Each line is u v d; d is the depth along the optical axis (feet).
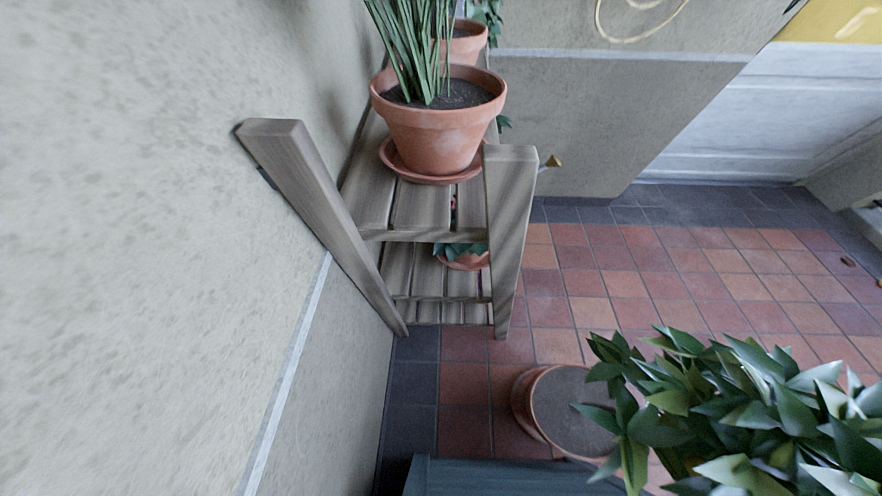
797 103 3.827
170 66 0.498
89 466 0.406
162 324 0.504
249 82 0.699
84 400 0.397
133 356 0.458
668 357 1.387
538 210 4.722
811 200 4.969
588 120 3.259
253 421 0.773
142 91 0.454
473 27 1.564
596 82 2.851
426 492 1.740
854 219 4.604
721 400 0.969
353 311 1.616
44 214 0.348
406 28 0.782
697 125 4.183
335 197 0.883
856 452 0.779
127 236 0.442
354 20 1.445
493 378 3.138
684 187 5.130
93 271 0.400
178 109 0.517
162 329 0.505
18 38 0.321
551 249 4.231
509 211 0.877
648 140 3.502
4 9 0.310
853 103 3.808
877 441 0.830
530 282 3.883
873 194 4.389
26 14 0.326
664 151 4.686
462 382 3.107
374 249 2.066
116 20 0.414
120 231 0.432
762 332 3.506
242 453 0.734
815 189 5.038
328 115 1.177
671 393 1.066
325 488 1.303
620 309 3.661
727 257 4.191
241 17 0.662
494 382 3.114
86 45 0.381
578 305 3.685
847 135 4.311
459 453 2.728
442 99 1.045
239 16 0.656
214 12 0.586
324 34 1.106
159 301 0.497
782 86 3.642
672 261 4.132
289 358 0.917
